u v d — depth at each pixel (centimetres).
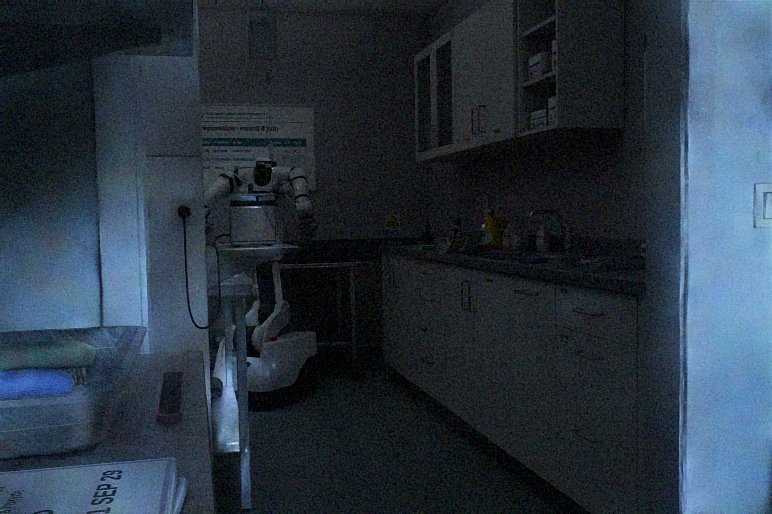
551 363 269.5
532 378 285.1
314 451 356.8
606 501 236.1
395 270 472.3
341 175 573.1
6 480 38.0
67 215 108.1
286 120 559.6
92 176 108.6
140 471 39.0
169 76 243.8
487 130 385.2
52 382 52.8
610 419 232.2
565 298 257.7
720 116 133.3
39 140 106.7
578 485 253.3
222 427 313.1
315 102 565.3
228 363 387.1
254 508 288.0
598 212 347.1
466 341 353.1
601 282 230.8
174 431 52.0
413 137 585.2
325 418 415.1
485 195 479.1
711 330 133.9
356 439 374.8
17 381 52.0
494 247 420.3
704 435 134.7
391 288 483.4
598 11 317.5
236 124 551.0
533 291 281.8
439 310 390.4
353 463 338.3
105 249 108.5
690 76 130.1
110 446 48.8
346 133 572.3
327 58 565.7
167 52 79.8
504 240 409.4
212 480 42.2
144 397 62.2
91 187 108.7
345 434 383.8
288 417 418.7
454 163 533.0
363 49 572.0
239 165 553.1
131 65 108.1
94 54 68.3
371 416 417.4
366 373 532.2
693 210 131.7
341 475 322.9
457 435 378.2
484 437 352.8
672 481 136.9
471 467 329.9
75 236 108.5
